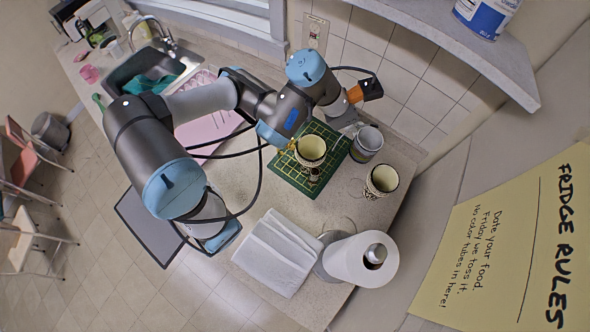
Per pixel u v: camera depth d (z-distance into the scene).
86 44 1.053
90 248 1.310
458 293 0.203
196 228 0.342
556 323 0.069
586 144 0.105
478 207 0.270
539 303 0.093
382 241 0.342
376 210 0.603
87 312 1.079
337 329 0.468
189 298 1.233
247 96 0.355
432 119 0.519
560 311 0.071
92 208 1.457
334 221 0.591
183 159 0.202
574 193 0.106
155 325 1.123
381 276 0.317
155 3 0.831
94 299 1.137
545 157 0.165
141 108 0.230
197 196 0.234
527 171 0.190
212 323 1.170
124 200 1.498
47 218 1.372
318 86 0.328
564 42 0.170
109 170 1.614
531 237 0.140
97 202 1.483
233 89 0.342
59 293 1.098
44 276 0.964
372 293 0.453
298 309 0.491
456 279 0.224
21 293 1.006
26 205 1.401
